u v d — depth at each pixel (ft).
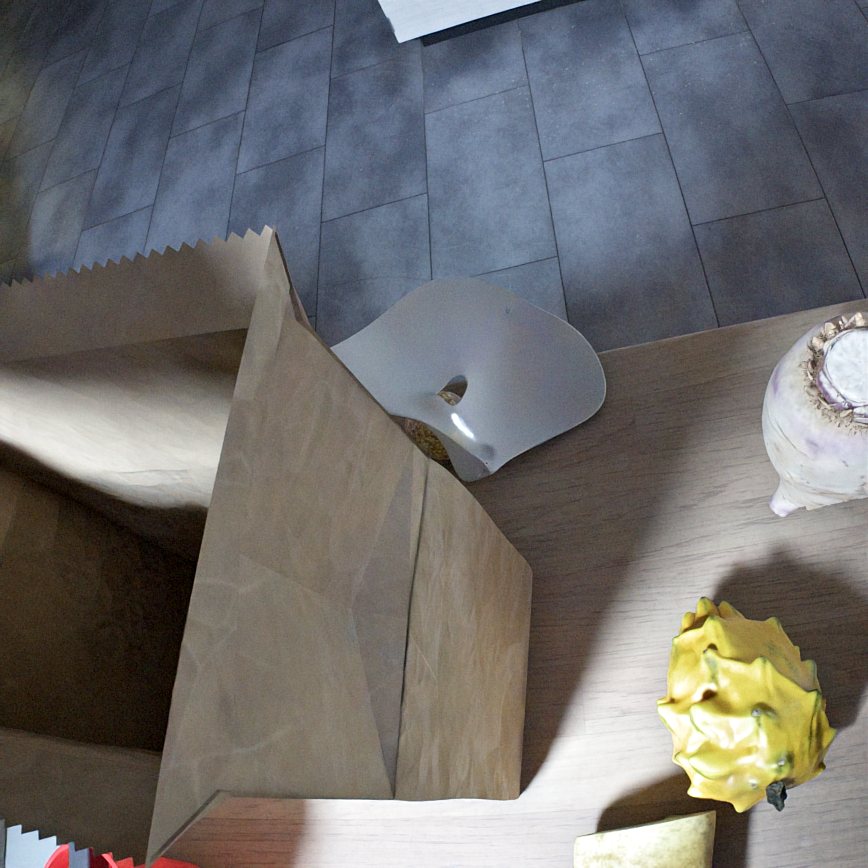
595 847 1.207
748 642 1.196
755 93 5.715
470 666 1.199
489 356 1.791
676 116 5.872
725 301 5.043
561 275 5.579
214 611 0.598
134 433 1.087
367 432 0.914
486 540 1.265
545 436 1.687
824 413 1.062
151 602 1.640
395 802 1.475
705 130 5.717
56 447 1.184
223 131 7.823
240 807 1.573
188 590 1.767
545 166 6.089
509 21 7.066
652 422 1.643
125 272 0.788
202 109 8.167
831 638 1.335
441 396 1.709
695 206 5.447
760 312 4.921
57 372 0.922
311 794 0.713
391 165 6.693
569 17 6.818
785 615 1.383
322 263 6.447
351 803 1.502
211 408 0.983
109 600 1.512
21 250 8.256
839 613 1.348
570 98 6.337
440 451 1.678
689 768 1.158
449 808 1.436
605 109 6.151
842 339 1.068
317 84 7.623
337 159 6.977
